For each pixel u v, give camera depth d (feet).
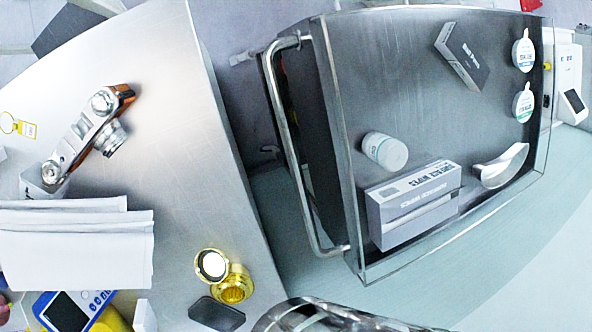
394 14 1.243
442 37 1.328
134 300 1.277
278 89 1.323
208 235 1.269
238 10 3.326
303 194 1.602
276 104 1.356
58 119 0.829
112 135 0.835
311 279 2.061
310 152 1.818
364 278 1.580
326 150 1.456
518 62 1.571
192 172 1.128
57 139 0.856
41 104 0.772
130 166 1.025
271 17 3.505
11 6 1.877
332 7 3.685
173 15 0.856
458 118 1.652
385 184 1.620
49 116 0.807
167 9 0.837
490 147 1.889
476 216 2.162
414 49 1.358
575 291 1.121
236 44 3.520
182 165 1.102
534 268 1.460
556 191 2.025
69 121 0.854
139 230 1.041
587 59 2.325
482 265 1.690
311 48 1.132
